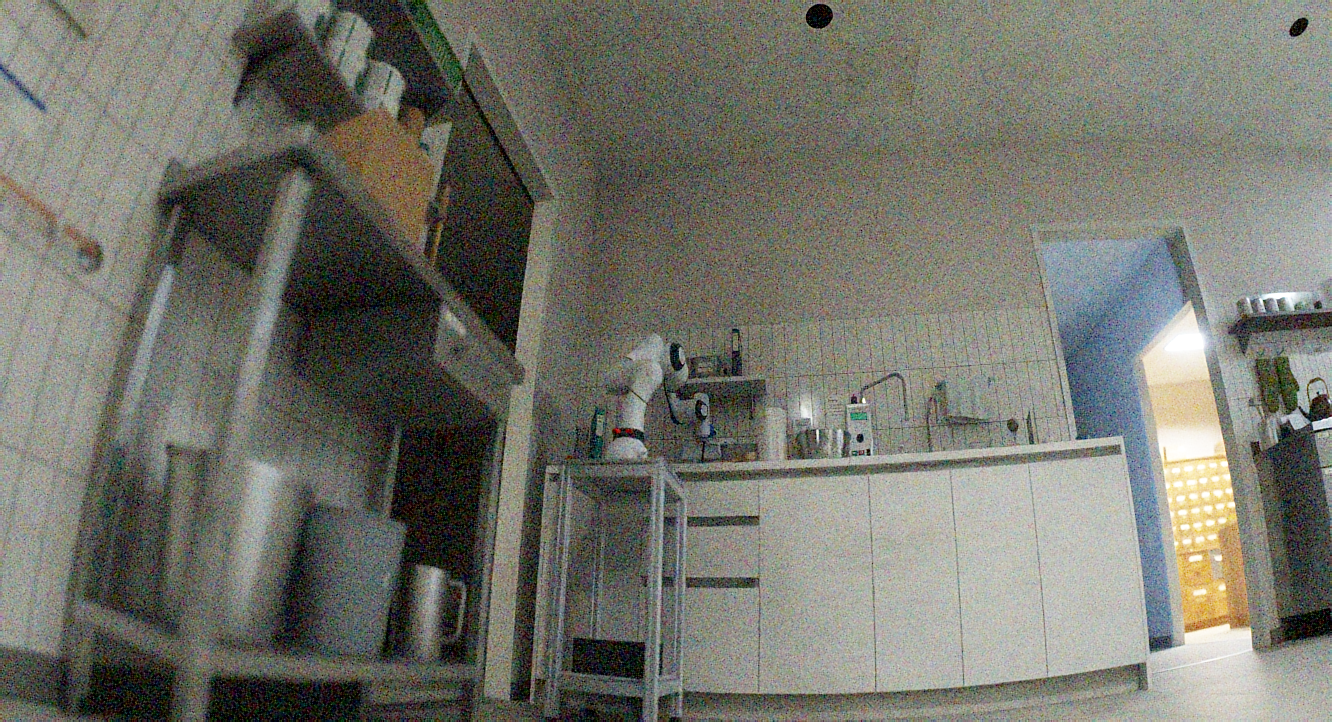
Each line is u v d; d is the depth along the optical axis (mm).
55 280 745
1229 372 2569
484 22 2390
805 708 2154
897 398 3013
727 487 2461
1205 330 2719
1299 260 2617
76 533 760
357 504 1559
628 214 3778
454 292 1327
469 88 2605
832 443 2508
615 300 3586
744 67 3089
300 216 889
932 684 2017
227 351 1145
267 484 866
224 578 791
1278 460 2185
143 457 919
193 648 632
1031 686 1968
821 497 2359
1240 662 1828
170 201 970
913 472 2304
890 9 2689
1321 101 2469
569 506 2085
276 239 840
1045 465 2176
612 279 3640
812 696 2164
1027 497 2155
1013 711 1889
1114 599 1932
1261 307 2484
